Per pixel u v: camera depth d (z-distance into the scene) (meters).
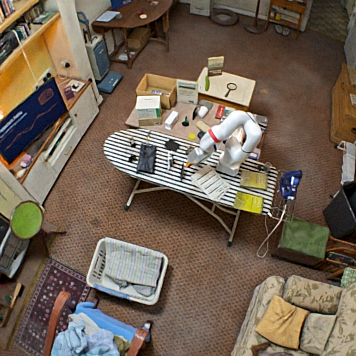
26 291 2.204
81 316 1.780
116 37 3.669
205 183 1.855
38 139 2.337
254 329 1.684
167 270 2.353
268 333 1.567
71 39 2.322
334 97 3.215
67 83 2.713
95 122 3.124
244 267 2.355
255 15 3.816
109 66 3.264
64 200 2.664
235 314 2.159
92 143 2.984
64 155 2.718
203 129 2.106
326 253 2.201
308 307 1.665
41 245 2.430
